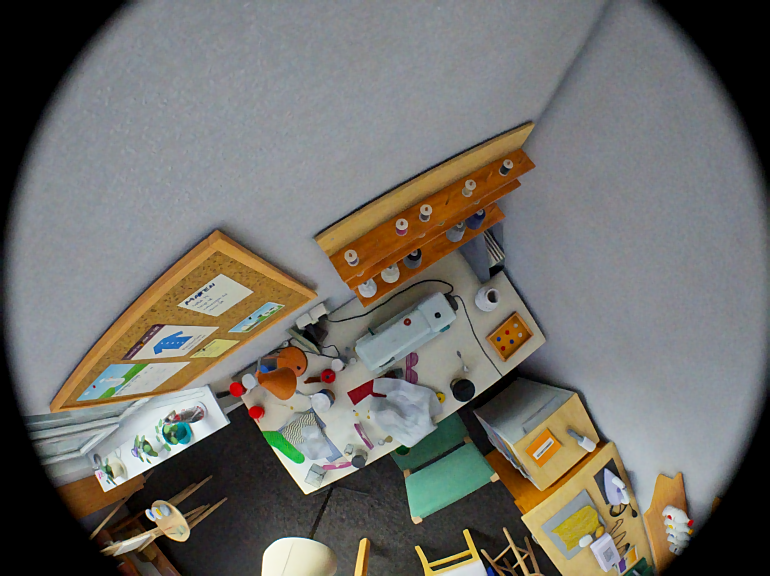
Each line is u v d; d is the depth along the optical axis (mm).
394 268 870
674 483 568
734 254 283
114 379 429
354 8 174
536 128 656
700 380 460
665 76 251
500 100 451
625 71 321
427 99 358
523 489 1247
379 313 1310
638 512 945
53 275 171
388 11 191
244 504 1780
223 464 1845
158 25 93
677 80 233
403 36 230
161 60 120
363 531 1755
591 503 981
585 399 1192
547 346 1341
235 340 763
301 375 1262
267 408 1233
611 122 435
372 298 949
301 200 421
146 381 565
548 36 307
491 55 316
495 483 1820
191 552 1625
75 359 293
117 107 122
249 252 434
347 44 211
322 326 1301
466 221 967
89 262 210
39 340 194
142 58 106
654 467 759
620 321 742
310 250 602
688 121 263
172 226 280
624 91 355
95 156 137
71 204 145
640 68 287
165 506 1198
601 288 769
